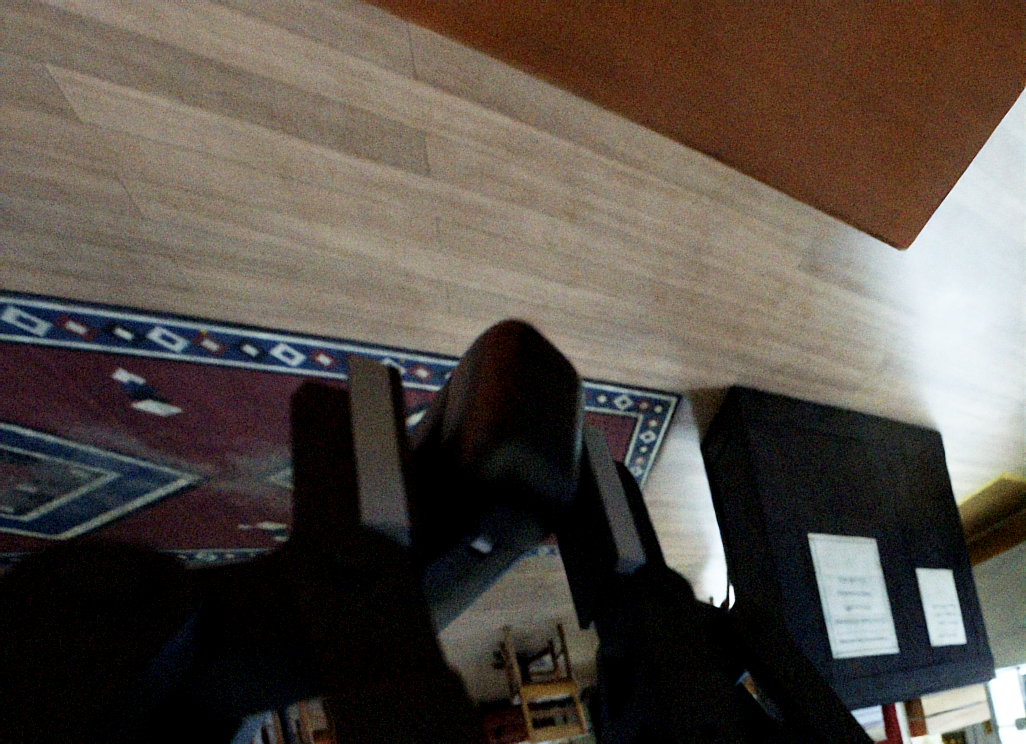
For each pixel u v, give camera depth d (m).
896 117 0.159
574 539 0.089
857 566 1.536
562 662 4.149
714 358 1.243
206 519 1.344
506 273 0.902
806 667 0.091
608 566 0.078
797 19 0.130
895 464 1.689
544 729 2.970
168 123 0.588
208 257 0.746
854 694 1.478
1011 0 0.134
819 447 1.509
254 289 0.812
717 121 0.150
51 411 0.913
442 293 0.909
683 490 1.868
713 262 0.979
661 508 1.967
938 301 1.204
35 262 0.685
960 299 1.211
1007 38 0.143
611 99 0.139
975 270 1.130
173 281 0.764
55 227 0.654
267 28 0.535
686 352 1.202
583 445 0.083
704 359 1.239
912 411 1.668
